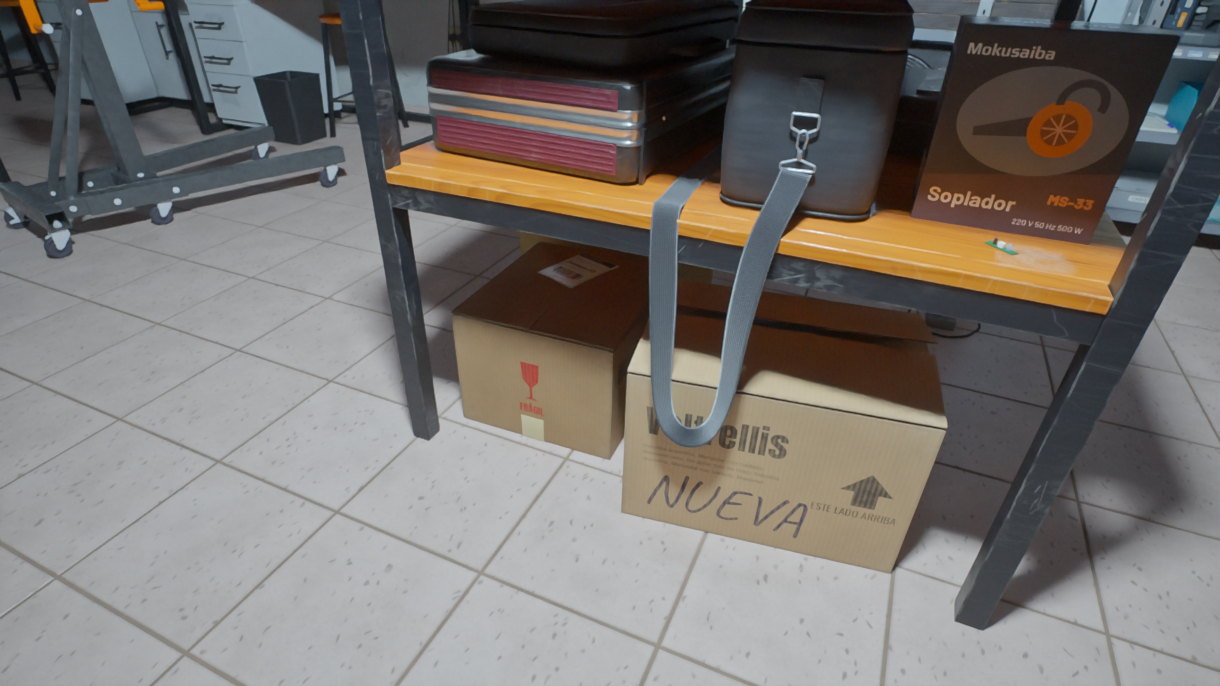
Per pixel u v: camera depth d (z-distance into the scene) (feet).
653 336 2.999
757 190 2.792
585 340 3.764
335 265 6.523
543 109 3.097
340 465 4.073
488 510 3.772
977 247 2.554
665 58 3.182
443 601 3.251
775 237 2.591
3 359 5.041
